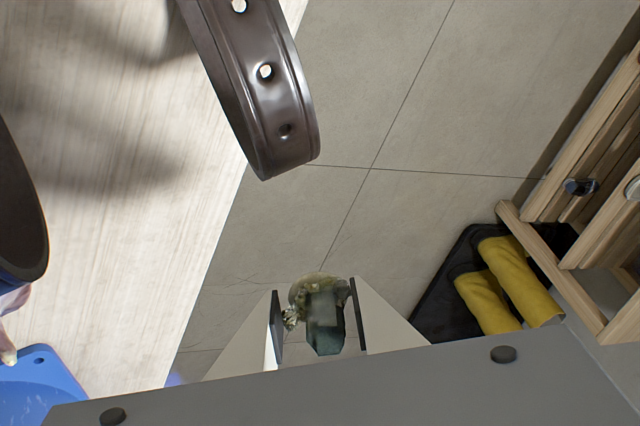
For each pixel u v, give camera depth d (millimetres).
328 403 164
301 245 1715
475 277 2018
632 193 1596
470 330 2336
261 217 1595
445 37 1450
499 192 1886
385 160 1628
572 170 1810
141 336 403
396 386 167
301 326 1946
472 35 1475
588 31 1603
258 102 192
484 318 1924
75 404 182
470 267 2040
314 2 1274
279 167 217
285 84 192
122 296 375
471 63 1528
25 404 372
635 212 1703
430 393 162
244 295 1758
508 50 1545
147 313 392
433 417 153
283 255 1714
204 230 366
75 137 299
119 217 338
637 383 1895
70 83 282
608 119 1723
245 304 1784
